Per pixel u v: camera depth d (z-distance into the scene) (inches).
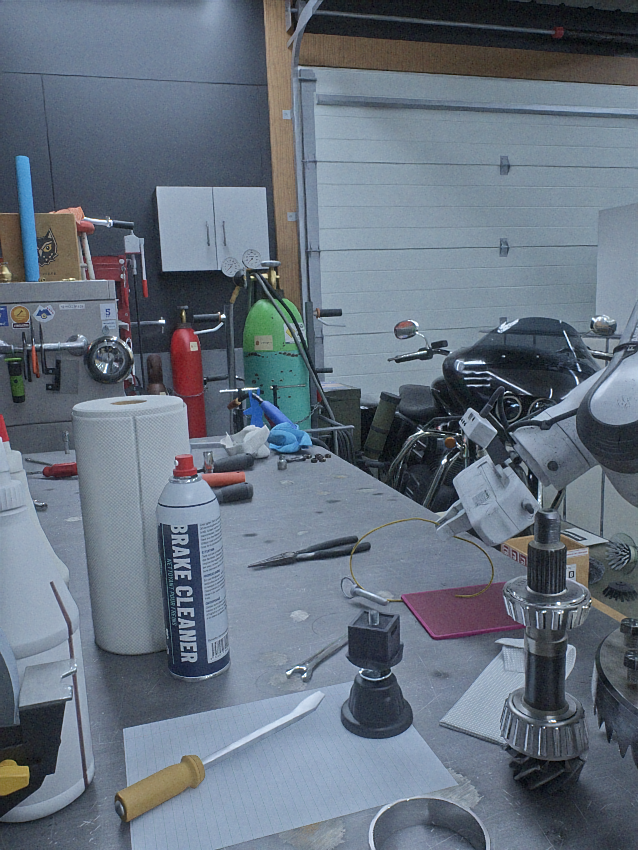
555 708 21.43
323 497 55.67
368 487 58.10
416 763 23.32
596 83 193.97
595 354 113.87
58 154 157.42
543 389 94.02
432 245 184.18
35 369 86.11
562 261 196.68
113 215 162.82
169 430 30.71
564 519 157.64
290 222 173.89
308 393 100.27
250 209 159.61
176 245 155.94
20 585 20.66
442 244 184.99
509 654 29.35
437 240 184.39
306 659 30.11
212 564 28.56
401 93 175.41
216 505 28.75
